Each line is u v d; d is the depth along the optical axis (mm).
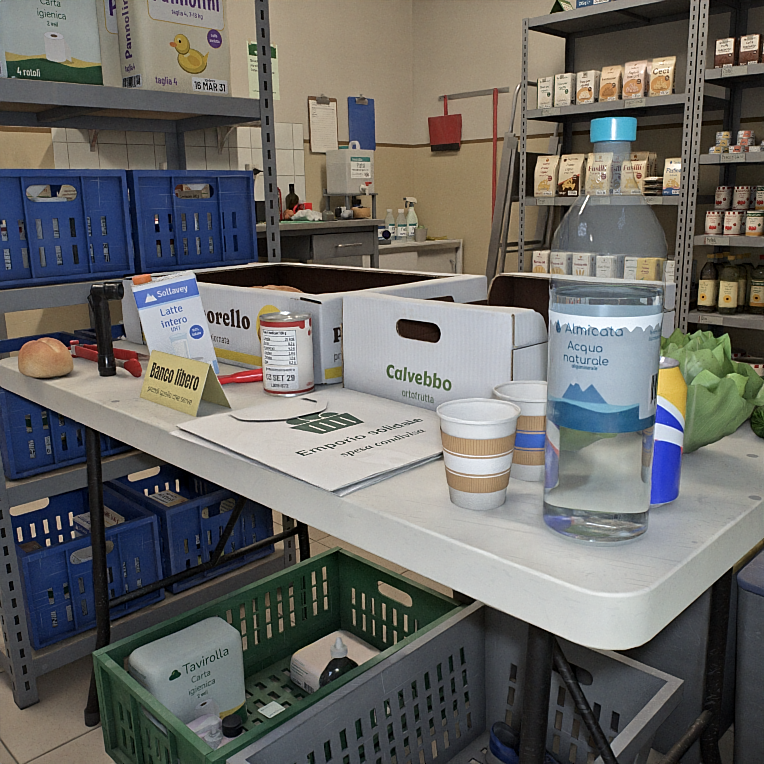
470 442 643
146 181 1596
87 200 1509
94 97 1462
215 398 1025
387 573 1647
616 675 1264
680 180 3451
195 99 1614
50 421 1521
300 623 1712
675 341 805
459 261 4974
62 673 1667
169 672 1341
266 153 1760
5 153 3347
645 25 3871
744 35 3550
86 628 1640
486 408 701
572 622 538
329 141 4613
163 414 987
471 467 651
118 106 1499
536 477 729
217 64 1708
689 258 3487
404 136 5076
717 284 3503
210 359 1135
